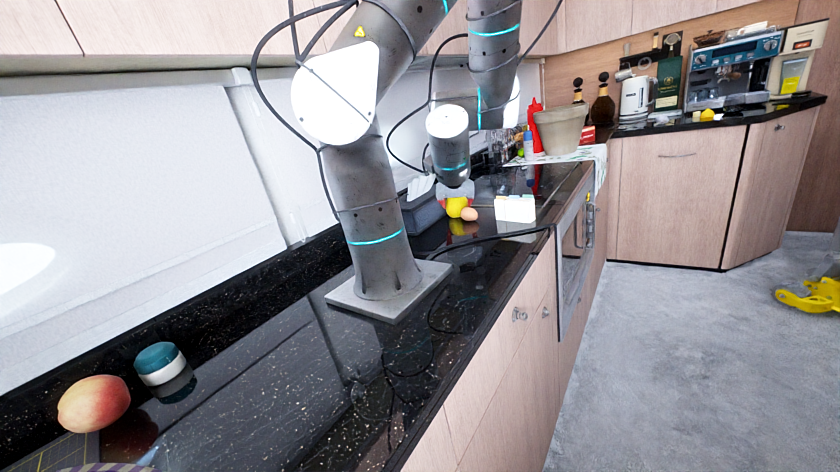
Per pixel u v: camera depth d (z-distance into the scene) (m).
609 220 2.059
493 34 0.600
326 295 0.691
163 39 0.452
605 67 2.236
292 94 0.433
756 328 1.465
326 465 0.358
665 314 1.659
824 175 1.907
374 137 0.573
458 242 0.829
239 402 0.475
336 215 0.613
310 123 0.445
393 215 0.600
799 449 1.015
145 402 0.519
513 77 0.686
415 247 0.877
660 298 1.776
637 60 2.122
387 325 0.575
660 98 2.021
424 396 0.417
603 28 1.912
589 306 1.696
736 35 1.621
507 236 0.820
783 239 2.040
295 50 0.424
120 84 0.549
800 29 1.555
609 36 1.912
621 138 1.831
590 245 1.519
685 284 1.835
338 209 0.595
